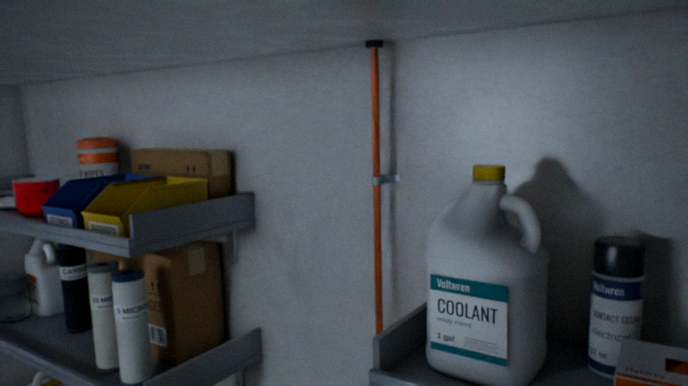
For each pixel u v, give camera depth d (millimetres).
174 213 1044
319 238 1133
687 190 741
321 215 1121
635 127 767
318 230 1131
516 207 719
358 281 1088
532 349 711
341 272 1111
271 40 908
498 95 874
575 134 814
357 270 1086
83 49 959
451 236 716
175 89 1336
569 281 848
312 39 908
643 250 707
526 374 700
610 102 781
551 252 858
